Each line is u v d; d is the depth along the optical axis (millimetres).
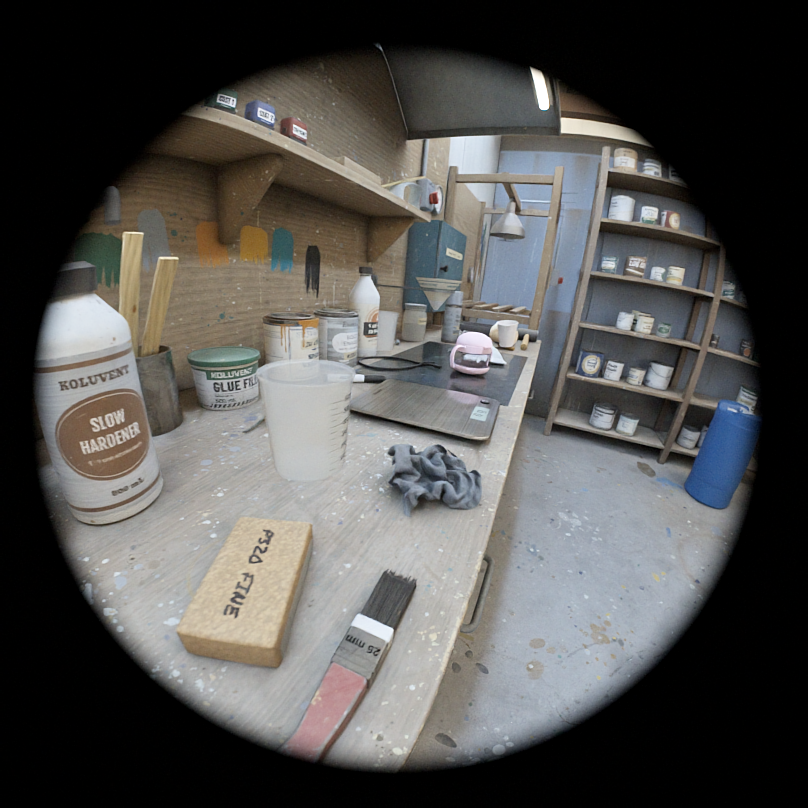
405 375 777
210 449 397
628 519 1673
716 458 1715
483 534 299
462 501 331
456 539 291
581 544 1487
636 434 2435
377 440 457
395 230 967
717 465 1709
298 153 468
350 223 912
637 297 2354
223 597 186
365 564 257
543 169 2343
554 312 2670
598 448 2488
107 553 228
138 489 272
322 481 357
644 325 2127
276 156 461
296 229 733
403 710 159
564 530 1579
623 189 2144
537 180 1380
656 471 2190
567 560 1389
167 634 180
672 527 1607
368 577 245
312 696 161
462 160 1692
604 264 2142
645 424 2611
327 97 684
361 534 288
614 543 1495
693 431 2190
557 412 2758
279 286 733
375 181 723
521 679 902
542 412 2980
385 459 411
